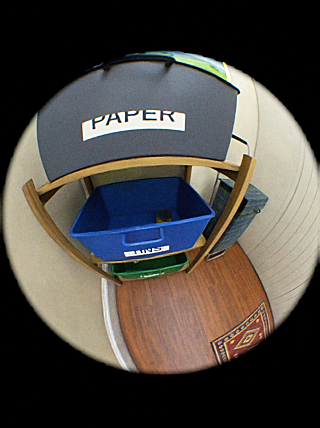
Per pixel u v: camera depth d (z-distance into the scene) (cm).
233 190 23.8
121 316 40.6
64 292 14.9
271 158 37.5
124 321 37.7
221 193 49.4
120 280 60.0
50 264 14.7
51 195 15.9
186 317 42.9
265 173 48.8
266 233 54.9
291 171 22.1
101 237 24.0
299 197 19.3
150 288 61.7
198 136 14.1
